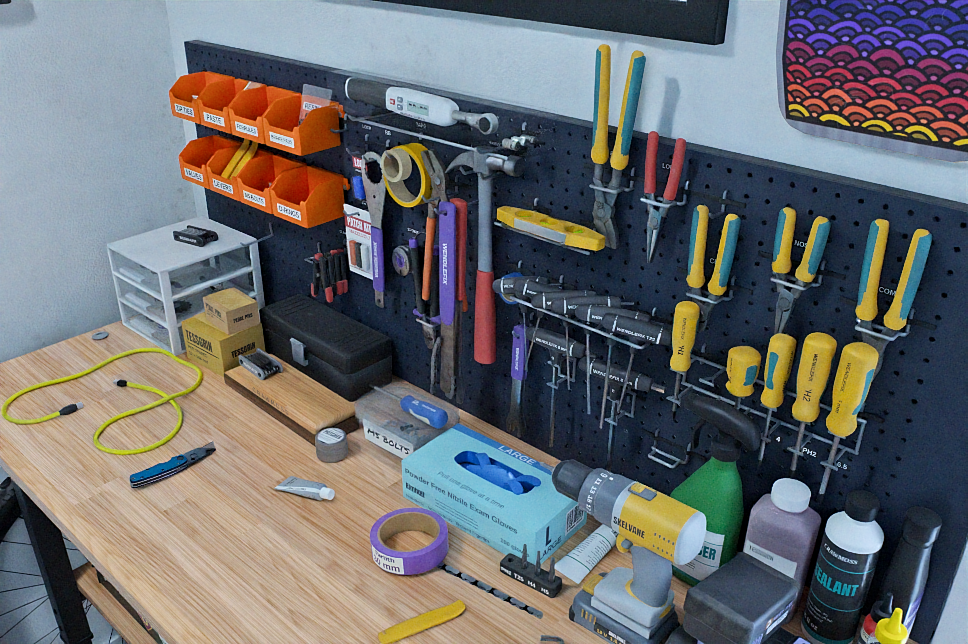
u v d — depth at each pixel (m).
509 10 1.118
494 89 1.214
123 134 1.753
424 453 1.244
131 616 1.711
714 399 1.017
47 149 1.648
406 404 1.322
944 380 0.888
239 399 1.493
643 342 1.148
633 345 1.078
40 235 1.691
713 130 1.006
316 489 1.237
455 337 1.313
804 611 1.024
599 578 1.054
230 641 1.015
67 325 1.793
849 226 0.903
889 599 0.924
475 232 1.296
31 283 1.707
